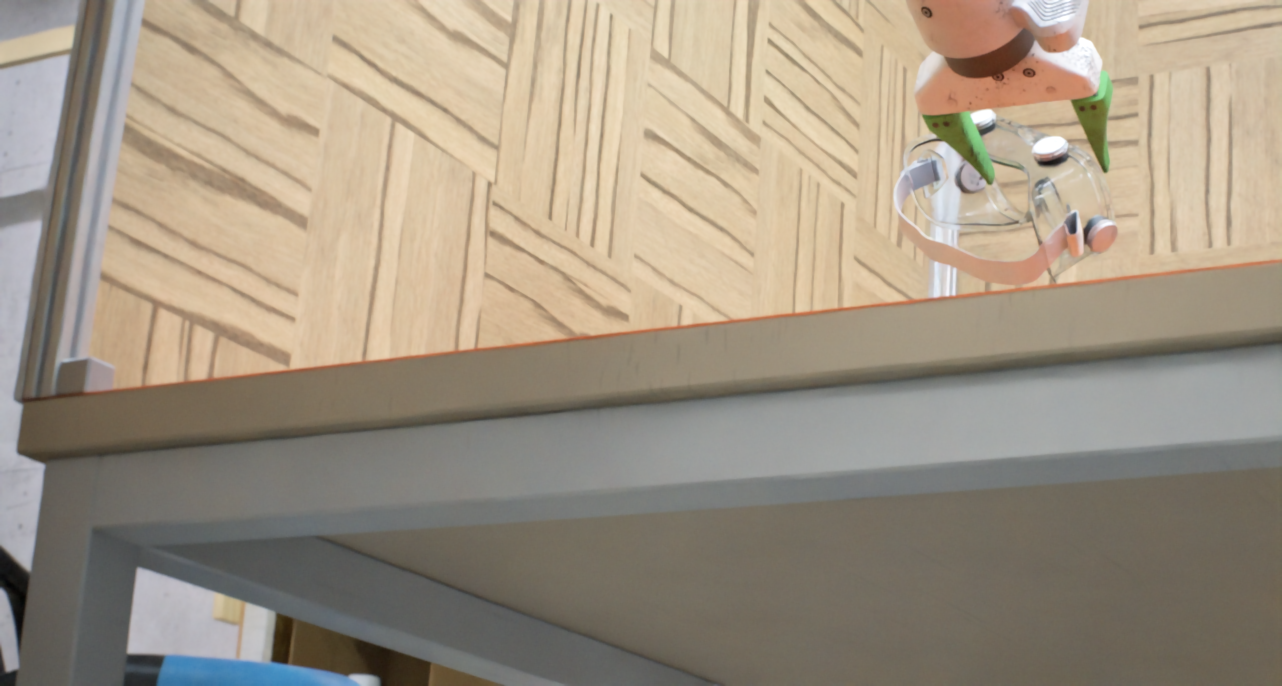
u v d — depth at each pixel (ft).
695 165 5.368
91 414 3.265
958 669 4.639
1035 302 2.663
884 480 2.760
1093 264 6.450
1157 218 6.407
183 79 3.743
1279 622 4.062
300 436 3.125
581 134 4.908
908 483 2.768
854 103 6.233
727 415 2.836
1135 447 2.591
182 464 3.202
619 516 3.495
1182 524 3.391
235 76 3.868
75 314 3.394
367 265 4.169
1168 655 4.405
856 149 6.216
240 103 3.875
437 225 4.386
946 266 6.577
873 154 6.317
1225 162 6.368
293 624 21.500
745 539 3.604
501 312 4.563
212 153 3.796
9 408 26.861
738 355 2.816
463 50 4.521
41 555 3.272
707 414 2.848
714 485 2.819
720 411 2.842
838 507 3.378
